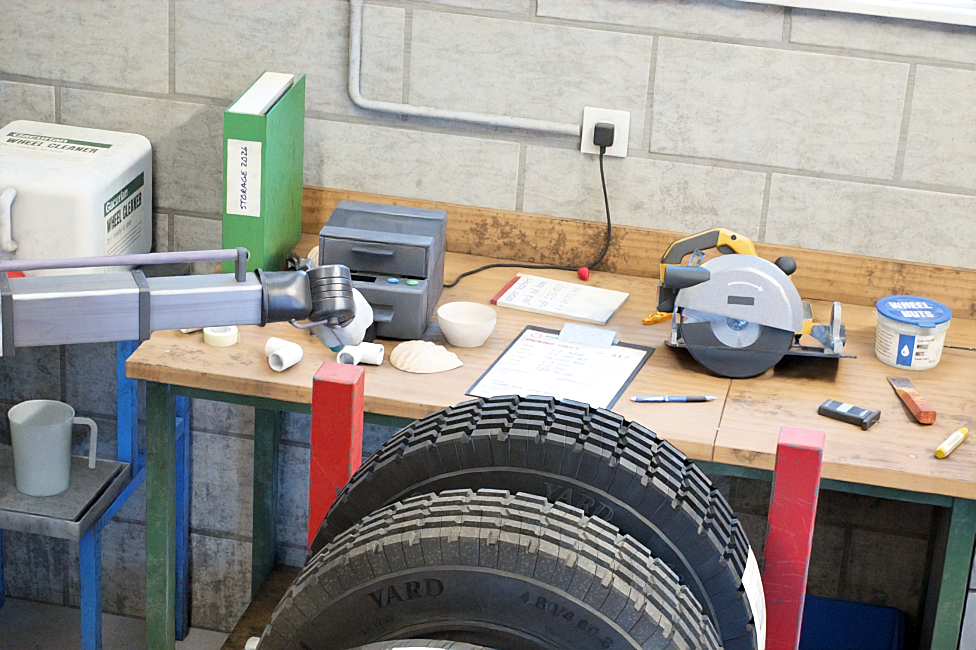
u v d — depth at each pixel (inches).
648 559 65.49
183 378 135.26
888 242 151.48
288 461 167.73
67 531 146.26
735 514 161.50
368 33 153.89
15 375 170.06
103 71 159.15
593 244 155.13
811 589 162.44
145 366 135.51
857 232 151.69
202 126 159.11
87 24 158.06
